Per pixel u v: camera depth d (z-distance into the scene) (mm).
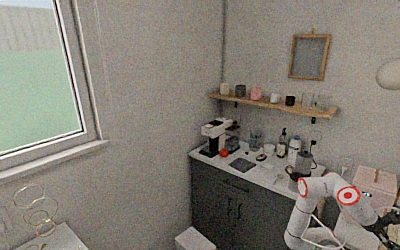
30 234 1008
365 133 1342
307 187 876
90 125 1147
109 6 1035
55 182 1038
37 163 960
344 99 1359
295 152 1549
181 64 1476
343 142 1432
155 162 1508
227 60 1788
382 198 1107
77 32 999
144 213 1545
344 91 1347
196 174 1789
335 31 1288
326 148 1509
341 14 1248
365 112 1312
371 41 1201
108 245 1368
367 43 1214
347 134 1405
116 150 1250
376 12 1155
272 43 1529
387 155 1306
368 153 1363
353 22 1225
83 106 1097
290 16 1411
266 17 1504
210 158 1653
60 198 1073
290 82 1530
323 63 1353
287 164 1575
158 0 1227
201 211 1891
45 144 1018
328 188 879
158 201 1627
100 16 1015
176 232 1902
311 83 1449
